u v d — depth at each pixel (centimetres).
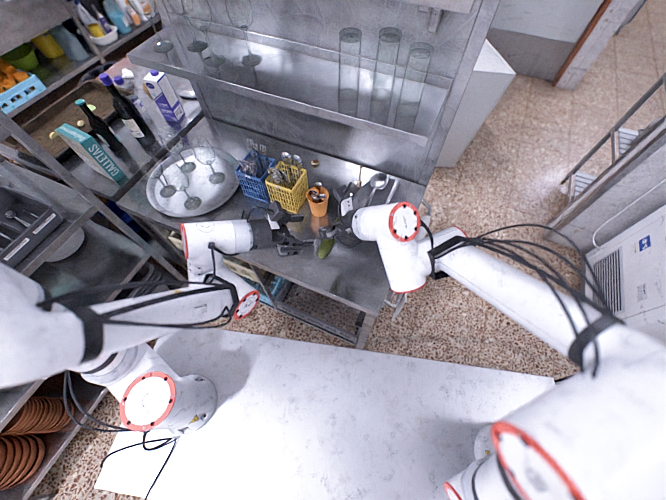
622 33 351.9
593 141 259.7
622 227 177.6
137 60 97.5
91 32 300.5
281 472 74.4
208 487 73.0
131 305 43.7
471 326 179.4
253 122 133.8
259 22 94.9
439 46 79.7
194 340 90.7
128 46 342.0
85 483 142.6
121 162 128.3
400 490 72.5
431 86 87.7
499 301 49.0
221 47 99.1
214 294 59.7
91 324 38.9
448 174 241.1
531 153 252.6
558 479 25.7
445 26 75.6
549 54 286.7
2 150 132.4
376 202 116.1
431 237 62.4
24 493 125.1
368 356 88.1
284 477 73.9
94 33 301.0
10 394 109.6
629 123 271.4
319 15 85.8
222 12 97.3
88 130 132.8
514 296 46.6
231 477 73.9
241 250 68.8
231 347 89.6
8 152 131.7
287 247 72.3
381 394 83.0
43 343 34.5
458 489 58.0
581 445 26.1
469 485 54.9
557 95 292.6
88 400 142.5
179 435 78.4
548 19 267.2
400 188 118.1
